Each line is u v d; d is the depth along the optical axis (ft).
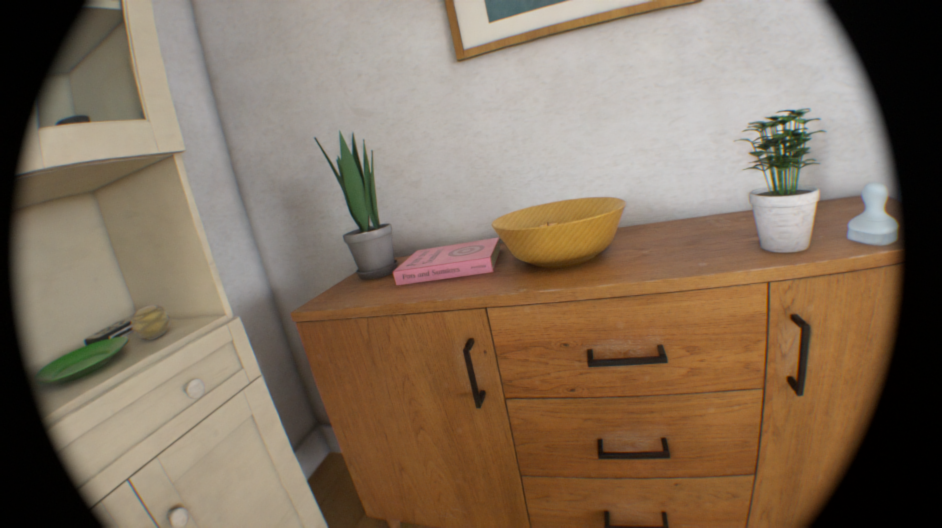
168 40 3.635
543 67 3.118
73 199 2.647
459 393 2.623
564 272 2.441
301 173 4.088
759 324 1.930
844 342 1.805
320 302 2.945
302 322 2.864
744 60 2.663
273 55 3.794
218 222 4.098
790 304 1.853
